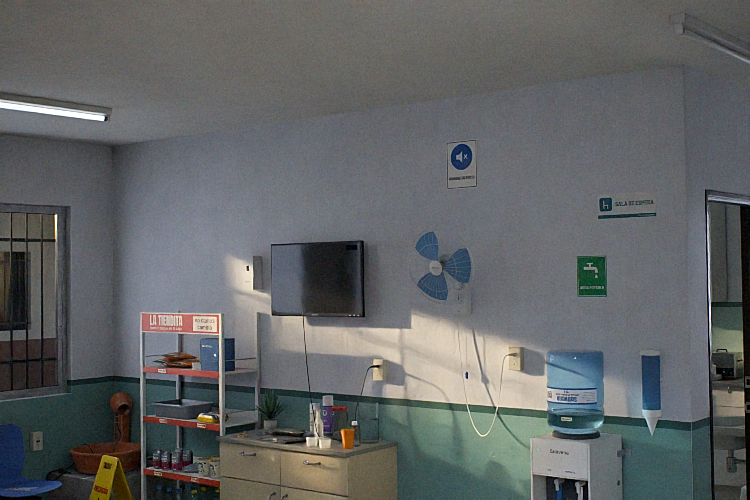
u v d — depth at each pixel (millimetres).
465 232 5548
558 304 5190
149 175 7216
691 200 4820
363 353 5983
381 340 5901
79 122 6318
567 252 5162
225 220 6727
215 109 5901
